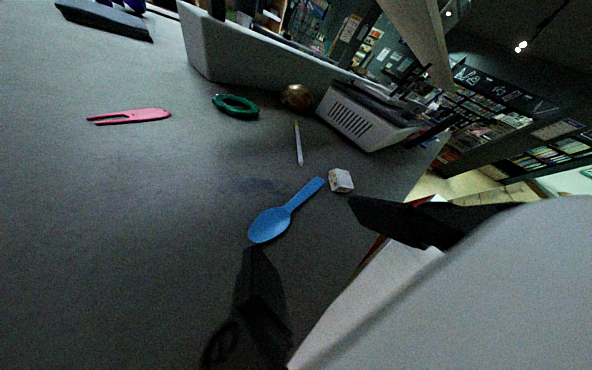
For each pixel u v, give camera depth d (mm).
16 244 86
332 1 5713
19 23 220
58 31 242
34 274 82
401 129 300
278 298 58
